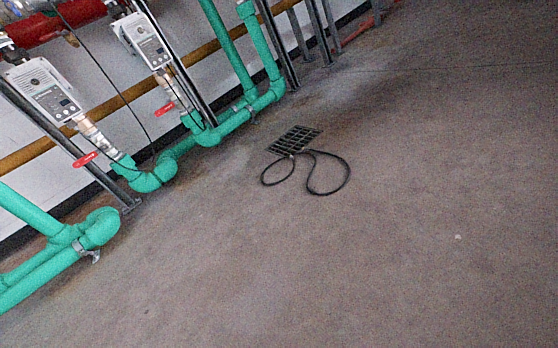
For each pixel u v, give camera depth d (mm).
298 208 777
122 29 900
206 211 967
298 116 1273
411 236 560
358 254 580
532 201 513
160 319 670
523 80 793
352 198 717
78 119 981
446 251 507
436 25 1429
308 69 1782
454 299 443
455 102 848
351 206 696
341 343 462
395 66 1246
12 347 835
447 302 444
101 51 1461
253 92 1497
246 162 1133
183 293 706
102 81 1500
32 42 1188
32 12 859
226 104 1945
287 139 1142
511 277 435
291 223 742
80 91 1459
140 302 747
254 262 688
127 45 986
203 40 1738
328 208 726
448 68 1029
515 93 764
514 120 688
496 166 605
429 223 566
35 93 809
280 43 1447
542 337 371
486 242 490
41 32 1185
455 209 565
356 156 850
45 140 1190
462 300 437
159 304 711
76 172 1553
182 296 699
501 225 502
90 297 862
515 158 601
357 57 1562
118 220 1071
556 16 991
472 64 979
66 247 988
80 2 1223
